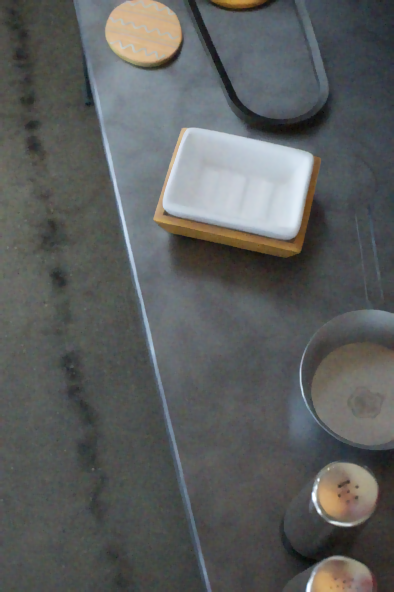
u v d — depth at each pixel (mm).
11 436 1624
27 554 1527
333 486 560
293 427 715
